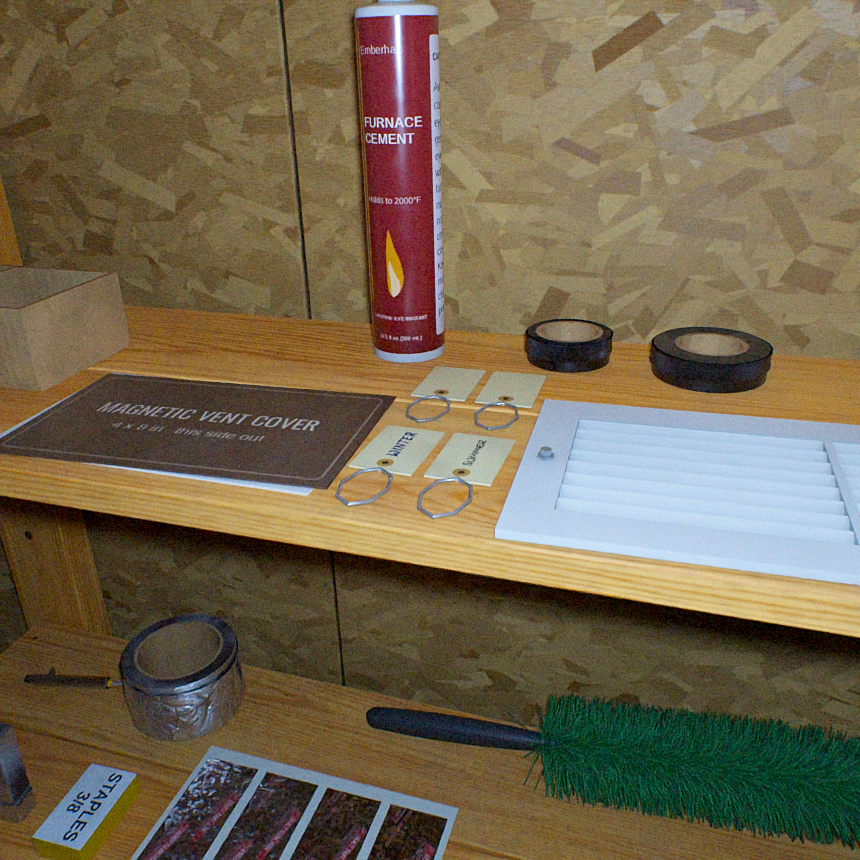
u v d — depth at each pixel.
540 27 0.558
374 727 0.750
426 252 0.522
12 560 0.896
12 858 0.644
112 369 0.558
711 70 0.536
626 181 0.582
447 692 0.843
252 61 0.630
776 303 0.584
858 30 0.503
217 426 0.457
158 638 0.795
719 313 0.599
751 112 0.539
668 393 0.491
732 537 0.335
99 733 0.761
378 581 0.809
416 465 0.410
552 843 0.643
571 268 0.620
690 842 0.640
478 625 0.793
